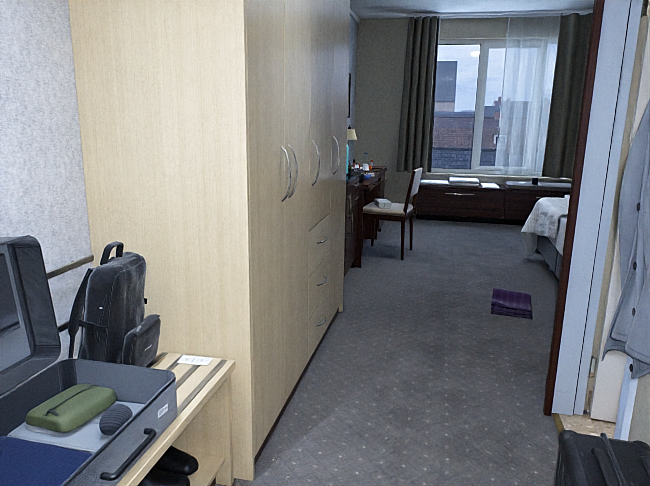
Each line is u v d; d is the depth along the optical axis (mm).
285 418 2365
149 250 1832
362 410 2439
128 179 1787
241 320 1816
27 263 1484
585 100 2093
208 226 1762
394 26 6834
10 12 1475
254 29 1674
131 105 1724
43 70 1609
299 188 2332
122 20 1665
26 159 1566
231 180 1708
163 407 1378
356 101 7153
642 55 2056
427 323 3472
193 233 1780
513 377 2771
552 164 6502
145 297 1879
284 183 2104
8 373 1438
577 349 2352
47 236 1671
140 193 1789
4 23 1457
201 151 1707
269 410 2106
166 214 1786
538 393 2615
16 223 1545
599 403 2363
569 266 2250
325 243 2952
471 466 2061
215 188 1726
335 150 3056
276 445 2172
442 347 3116
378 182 5099
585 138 2124
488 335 3297
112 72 1712
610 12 2032
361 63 7027
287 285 2245
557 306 2310
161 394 1365
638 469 1243
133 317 1695
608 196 2195
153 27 1648
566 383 2397
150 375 1480
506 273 4608
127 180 1789
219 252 1775
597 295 2294
